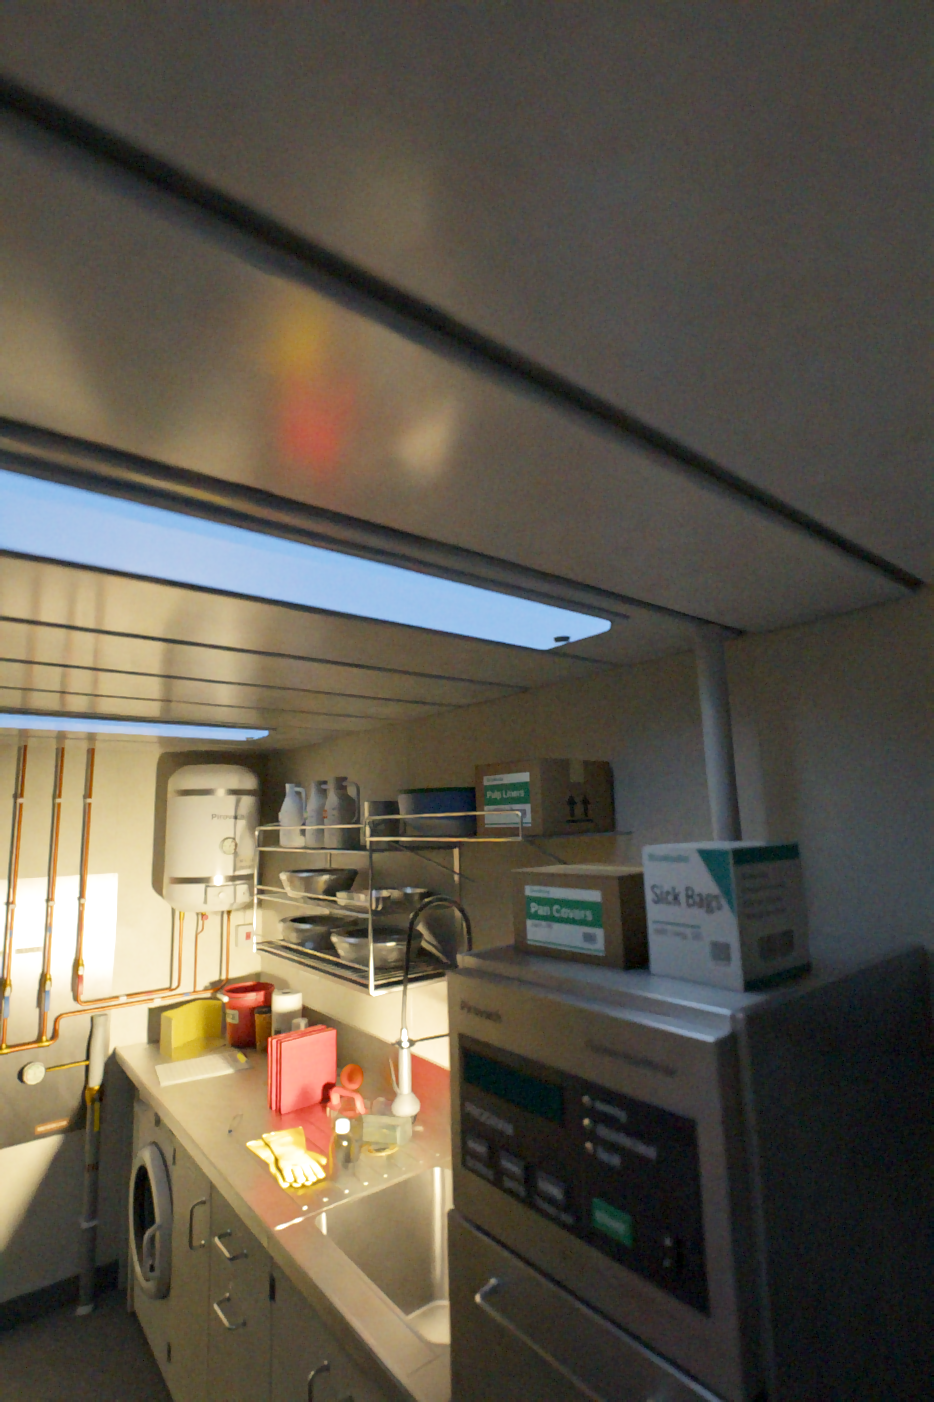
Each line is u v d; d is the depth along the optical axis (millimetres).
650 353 498
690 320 465
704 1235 673
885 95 317
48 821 2651
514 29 287
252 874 2776
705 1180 677
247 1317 1531
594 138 336
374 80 306
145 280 416
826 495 731
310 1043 2106
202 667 1429
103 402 535
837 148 343
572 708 1671
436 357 496
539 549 858
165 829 2920
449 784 2048
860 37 292
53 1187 2475
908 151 345
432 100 316
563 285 431
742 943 800
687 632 1268
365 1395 1127
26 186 351
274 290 428
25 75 297
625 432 625
